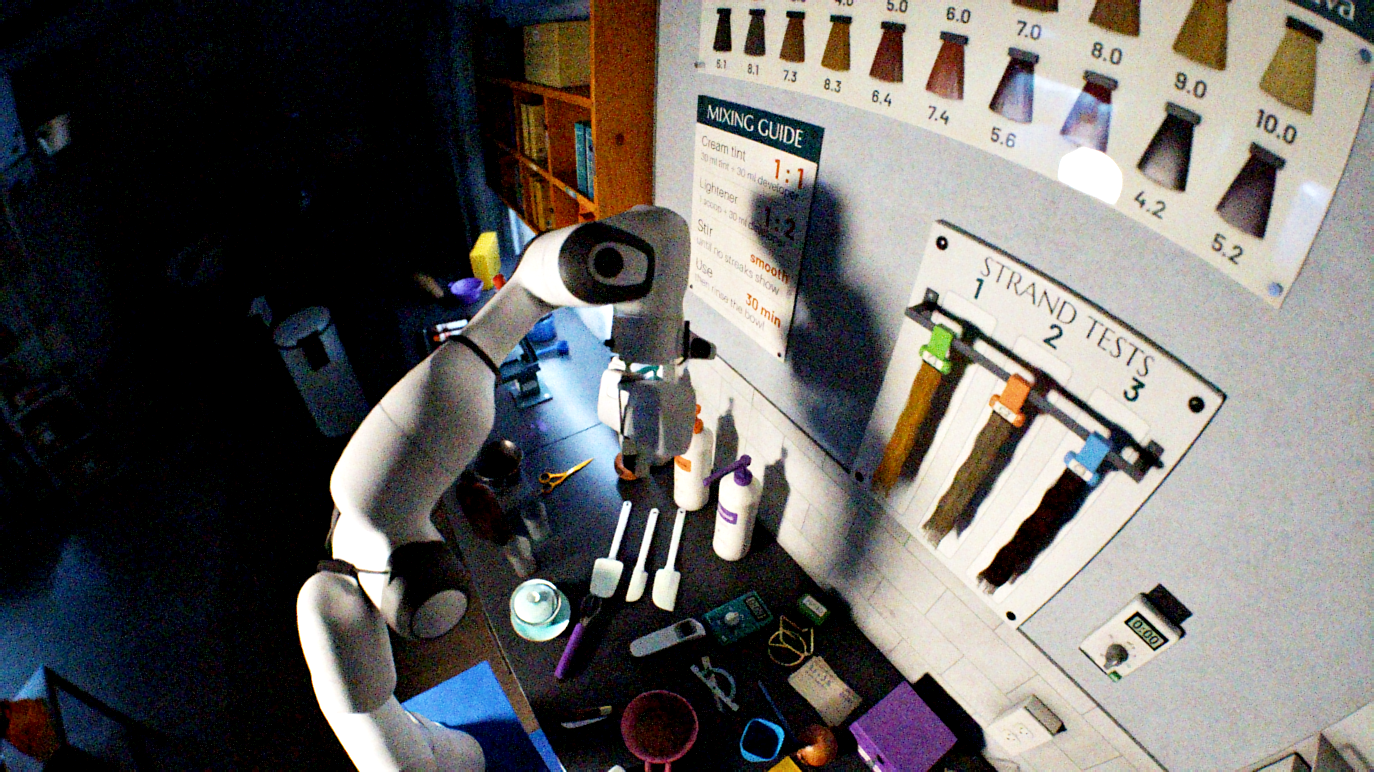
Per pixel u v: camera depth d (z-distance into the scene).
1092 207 0.372
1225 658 0.333
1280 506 0.274
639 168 0.963
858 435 0.774
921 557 0.727
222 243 2.308
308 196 2.845
